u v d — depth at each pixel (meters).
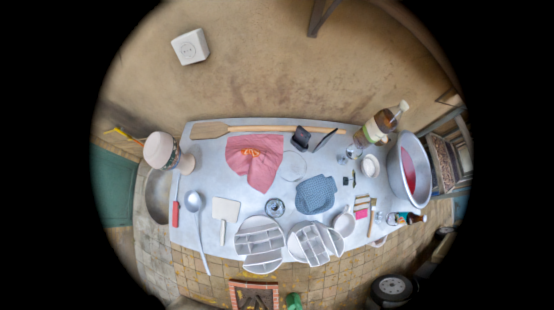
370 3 0.084
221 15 0.135
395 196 0.441
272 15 0.155
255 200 0.411
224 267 0.870
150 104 0.329
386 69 0.238
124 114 0.304
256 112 0.510
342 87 0.358
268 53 0.256
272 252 0.297
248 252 0.284
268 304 0.698
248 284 0.773
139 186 1.014
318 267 0.942
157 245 0.783
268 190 0.427
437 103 0.255
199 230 0.345
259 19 0.162
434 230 0.977
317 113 0.515
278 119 0.533
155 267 0.628
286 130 0.499
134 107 0.299
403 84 0.263
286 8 0.138
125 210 0.710
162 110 0.391
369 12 0.105
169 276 0.641
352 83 0.333
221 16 0.137
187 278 0.708
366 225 0.391
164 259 0.731
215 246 0.332
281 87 0.381
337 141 0.518
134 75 0.169
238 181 0.430
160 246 0.791
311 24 0.170
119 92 0.181
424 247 0.874
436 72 0.141
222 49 0.224
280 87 0.381
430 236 0.942
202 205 0.383
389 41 0.151
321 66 0.291
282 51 0.252
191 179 0.412
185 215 0.357
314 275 0.900
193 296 0.599
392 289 0.472
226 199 0.396
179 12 0.089
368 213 0.411
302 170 0.462
